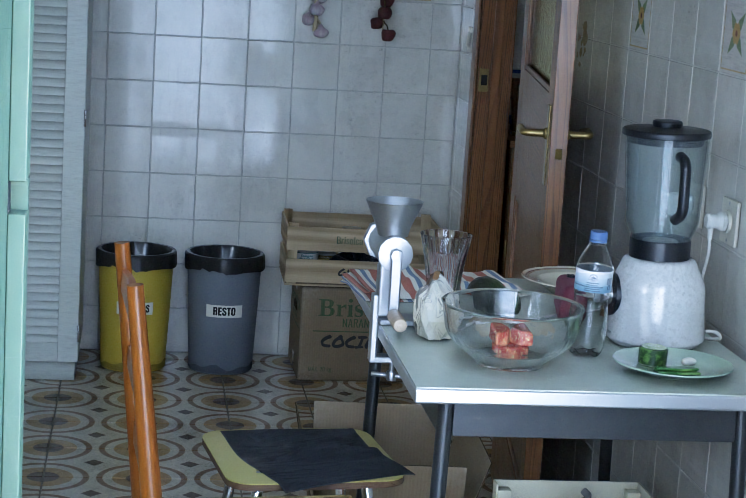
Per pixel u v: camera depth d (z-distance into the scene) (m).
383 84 5.666
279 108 5.635
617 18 3.800
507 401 2.574
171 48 5.553
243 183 5.666
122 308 2.858
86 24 5.055
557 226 3.584
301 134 5.662
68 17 5.045
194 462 4.571
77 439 4.708
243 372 5.519
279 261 5.706
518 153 4.344
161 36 5.541
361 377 5.507
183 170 5.632
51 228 5.161
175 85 5.577
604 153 3.865
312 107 5.649
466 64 5.546
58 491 4.272
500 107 5.387
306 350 5.463
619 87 3.764
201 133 5.617
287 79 5.621
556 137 3.550
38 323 5.205
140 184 5.622
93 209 5.617
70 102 5.091
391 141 5.705
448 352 2.778
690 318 2.859
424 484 3.552
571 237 4.129
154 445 2.561
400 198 2.962
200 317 5.454
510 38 5.350
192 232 5.674
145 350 2.531
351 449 3.199
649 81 3.543
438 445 2.623
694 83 3.255
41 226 5.159
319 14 5.480
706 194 3.164
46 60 5.072
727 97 3.069
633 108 3.651
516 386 2.591
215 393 5.262
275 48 5.597
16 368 0.961
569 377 2.665
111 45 5.526
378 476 3.087
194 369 5.507
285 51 5.603
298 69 5.620
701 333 2.889
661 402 2.606
